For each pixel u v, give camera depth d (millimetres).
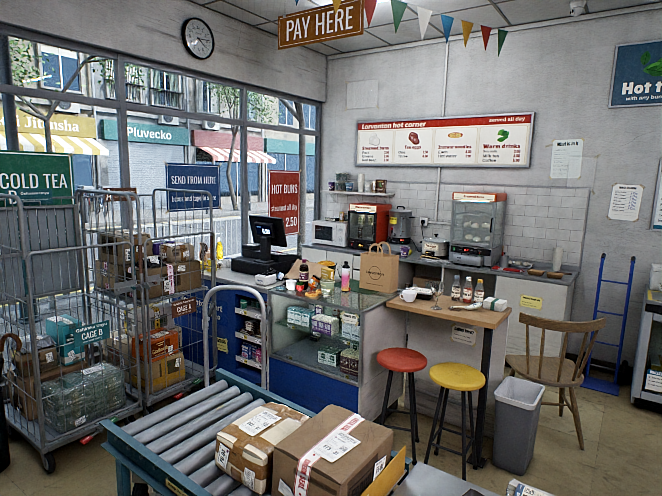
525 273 3848
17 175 2846
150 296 2887
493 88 4201
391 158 4886
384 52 4795
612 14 3585
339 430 1240
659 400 3199
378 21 4001
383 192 4858
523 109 4074
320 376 2902
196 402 1660
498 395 2539
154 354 2973
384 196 5007
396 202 4930
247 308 3328
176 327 3421
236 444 1239
